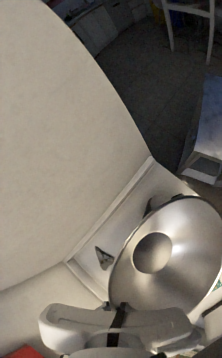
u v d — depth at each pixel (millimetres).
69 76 80
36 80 64
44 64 60
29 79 60
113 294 162
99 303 409
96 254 518
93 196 278
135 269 278
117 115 158
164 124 1294
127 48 1572
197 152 391
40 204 155
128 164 312
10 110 64
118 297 177
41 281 361
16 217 130
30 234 177
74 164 160
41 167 121
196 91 1156
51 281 390
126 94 1500
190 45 1156
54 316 90
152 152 1327
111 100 132
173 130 1253
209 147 367
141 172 416
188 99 1195
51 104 87
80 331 67
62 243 335
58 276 432
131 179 425
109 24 1347
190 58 1171
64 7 898
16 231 144
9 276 200
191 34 1130
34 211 153
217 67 1019
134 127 213
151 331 75
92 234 477
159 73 1343
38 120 87
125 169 319
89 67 85
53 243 281
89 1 952
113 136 185
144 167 413
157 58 1362
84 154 163
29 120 81
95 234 525
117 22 1371
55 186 158
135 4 1089
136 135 239
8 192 103
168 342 52
